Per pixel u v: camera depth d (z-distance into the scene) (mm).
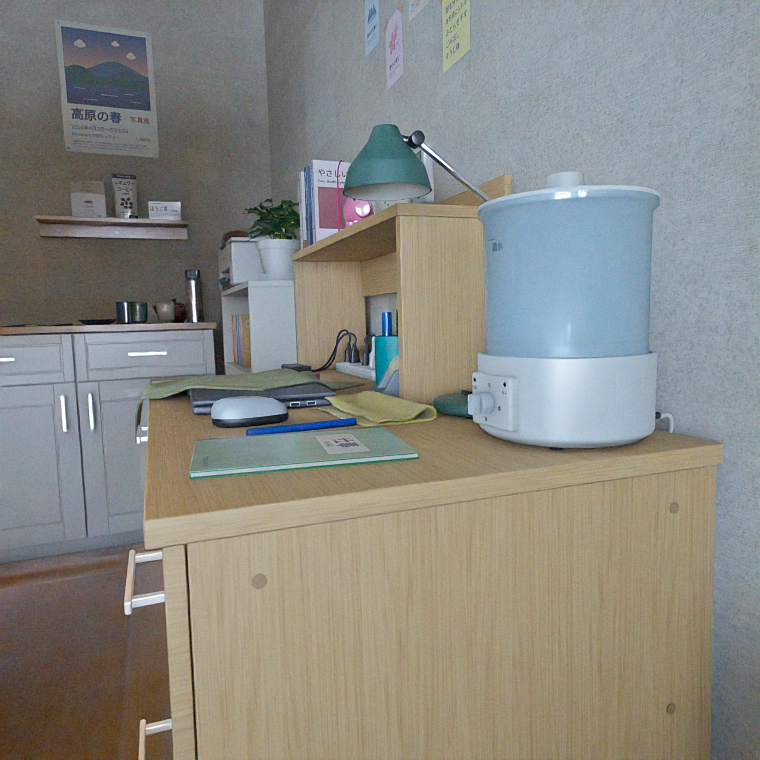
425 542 500
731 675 651
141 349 2243
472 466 539
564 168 855
